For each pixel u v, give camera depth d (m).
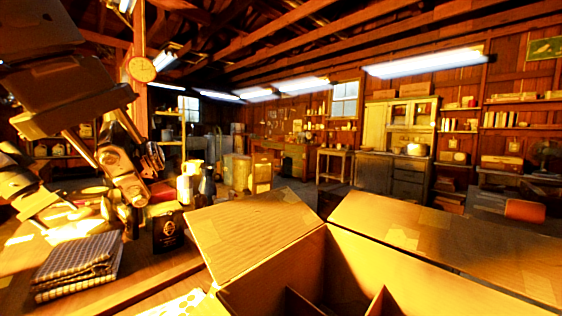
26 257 0.584
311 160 4.577
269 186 3.369
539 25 2.383
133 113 2.087
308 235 0.390
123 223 0.808
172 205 0.937
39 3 0.185
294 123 5.246
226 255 0.291
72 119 0.225
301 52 5.151
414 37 3.116
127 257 0.600
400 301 0.344
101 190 2.274
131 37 4.181
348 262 0.409
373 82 3.879
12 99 3.557
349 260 0.407
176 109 2.688
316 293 0.436
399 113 3.483
